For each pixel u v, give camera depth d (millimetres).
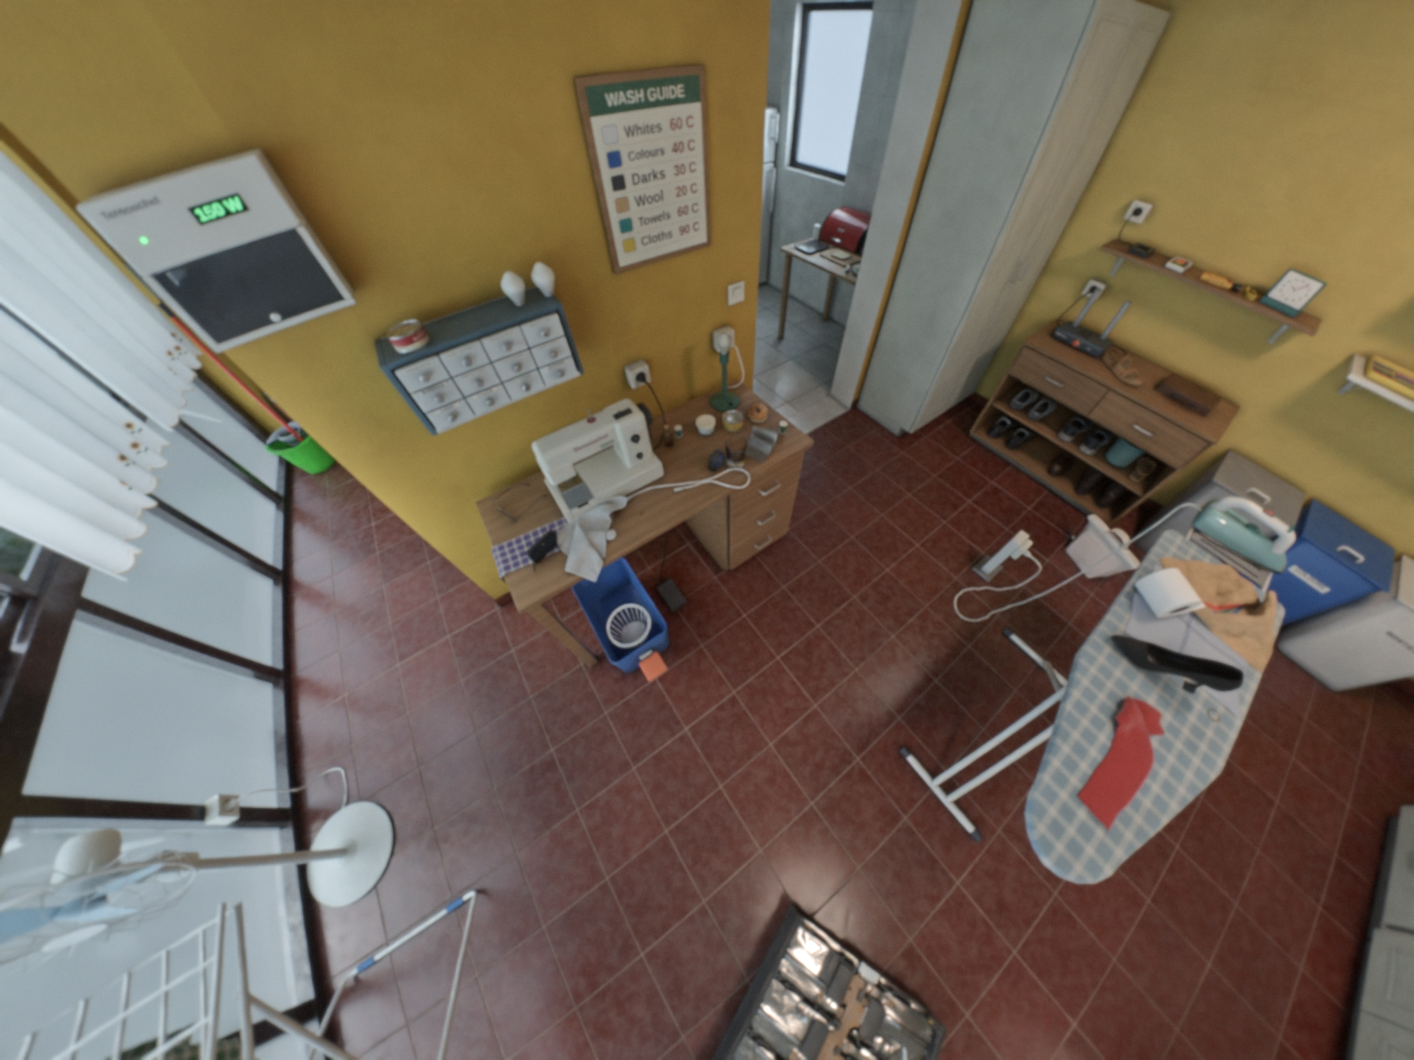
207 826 1131
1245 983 1037
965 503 2327
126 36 494
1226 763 1446
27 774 774
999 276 1870
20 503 939
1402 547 1396
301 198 752
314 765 1547
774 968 1087
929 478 2452
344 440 1101
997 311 2137
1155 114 1494
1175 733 827
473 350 1003
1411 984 892
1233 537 1096
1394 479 1353
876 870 1334
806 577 2062
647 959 1203
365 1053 1028
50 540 1007
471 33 740
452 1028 1081
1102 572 1942
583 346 1368
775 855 1374
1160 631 974
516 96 851
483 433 1354
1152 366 1905
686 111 1060
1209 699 864
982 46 1350
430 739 1621
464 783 1522
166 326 1903
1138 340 1942
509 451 1462
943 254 1877
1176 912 1179
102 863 693
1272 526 1023
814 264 2708
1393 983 914
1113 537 1893
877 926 1238
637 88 962
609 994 1147
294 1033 604
